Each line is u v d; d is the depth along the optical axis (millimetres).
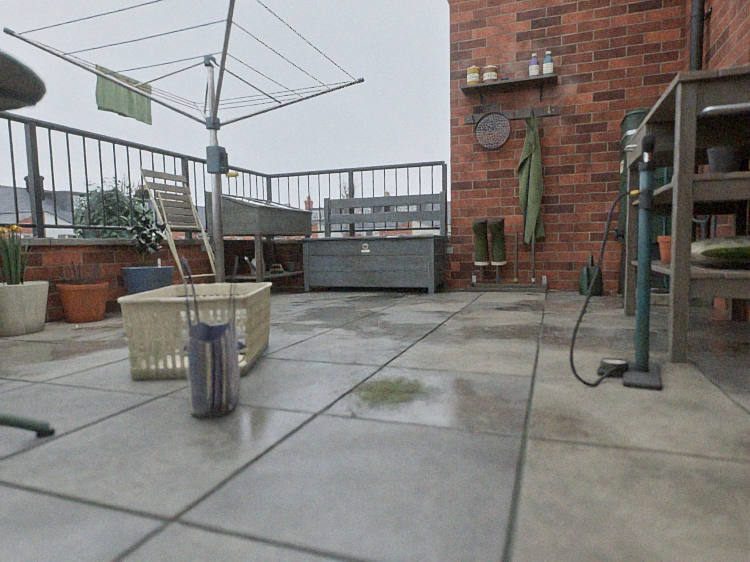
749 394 1175
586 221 3751
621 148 3468
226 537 632
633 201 2387
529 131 3732
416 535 629
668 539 611
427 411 1098
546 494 726
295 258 4647
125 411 1148
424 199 4097
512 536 631
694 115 1417
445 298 3387
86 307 2543
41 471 833
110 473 820
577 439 924
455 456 861
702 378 1317
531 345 1778
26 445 945
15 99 993
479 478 779
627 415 1046
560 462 830
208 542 622
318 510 693
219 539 628
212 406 1071
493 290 3783
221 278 2527
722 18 2647
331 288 4365
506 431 973
